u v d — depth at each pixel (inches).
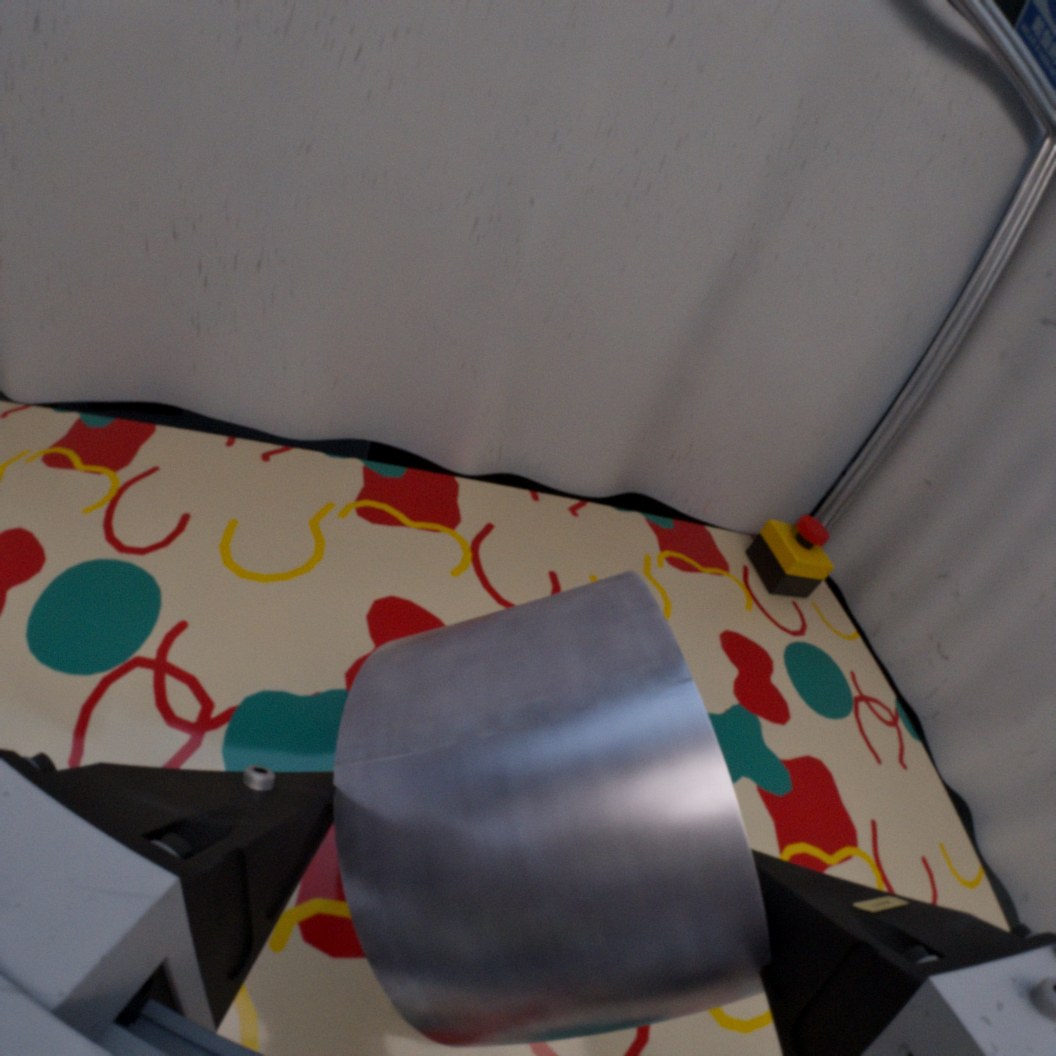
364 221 12.53
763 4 8.59
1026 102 9.03
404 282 14.36
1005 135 10.09
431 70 9.89
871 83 10.09
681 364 16.88
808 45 9.14
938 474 17.04
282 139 10.45
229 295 13.38
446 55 9.67
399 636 12.13
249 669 9.91
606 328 15.78
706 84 10.47
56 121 7.76
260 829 2.32
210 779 2.74
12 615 7.95
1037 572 11.96
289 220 11.95
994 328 13.96
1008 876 9.90
